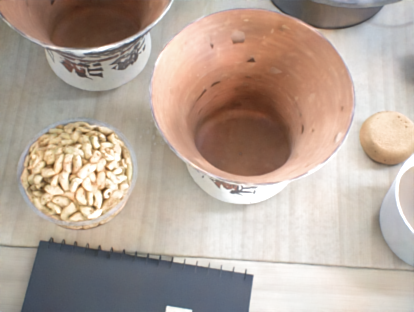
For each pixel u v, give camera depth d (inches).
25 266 27.13
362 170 29.27
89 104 30.13
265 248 27.74
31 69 30.74
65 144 26.61
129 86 30.55
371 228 28.23
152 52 31.31
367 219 28.39
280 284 27.17
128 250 27.53
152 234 27.83
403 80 31.14
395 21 32.43
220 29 25.80
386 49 31.78
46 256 26.82
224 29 25.85
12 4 26.55
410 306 26.98
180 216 28.18
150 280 26.57
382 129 28.94
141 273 26.67
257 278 27.24
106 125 27.99
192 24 25.11
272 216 28.31
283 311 26.74
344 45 31.80
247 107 29.32
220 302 26.32
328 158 23.06
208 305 26.25
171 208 28.30
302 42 25.69
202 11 32.30
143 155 29.22
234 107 29.34
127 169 27.09
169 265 26.83
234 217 28.23
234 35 26.10
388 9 32.70
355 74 31.18
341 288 27.18
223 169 28.50
